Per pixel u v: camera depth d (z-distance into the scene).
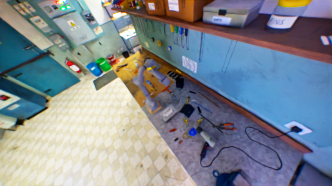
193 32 0.816
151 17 0.772
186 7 0.530
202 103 1.076
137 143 1.800
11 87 2.337
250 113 0.858
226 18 0.431
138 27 1.583
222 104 1.026
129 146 1.795
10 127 2.680
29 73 2.570
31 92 2.705
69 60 2.917
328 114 0.485
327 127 0.517
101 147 1.881
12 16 2.011
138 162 1.617
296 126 0.616
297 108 0.569
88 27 2.669
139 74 0.775
